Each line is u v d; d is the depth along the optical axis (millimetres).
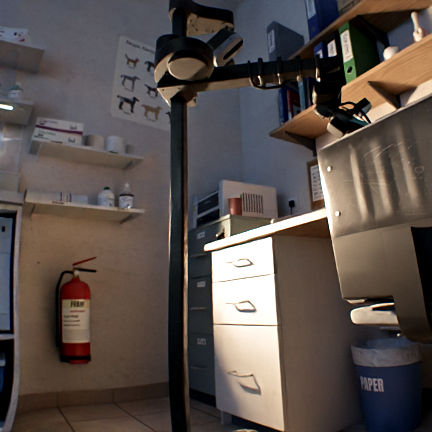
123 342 1883
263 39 2706
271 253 1285
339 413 1286
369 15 1690
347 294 886
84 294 1682
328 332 1354
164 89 976
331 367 1319
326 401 1263
